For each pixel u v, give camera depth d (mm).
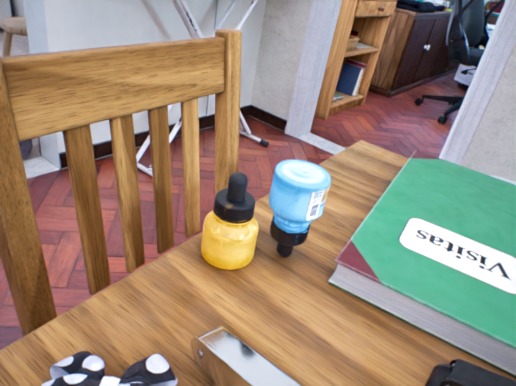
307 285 380
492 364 336
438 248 417
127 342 299
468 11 3185
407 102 3711
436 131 3165
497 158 1970
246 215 360
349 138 2754
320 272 398
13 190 393
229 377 255
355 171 600
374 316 362
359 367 314
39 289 449
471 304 353
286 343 321
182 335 312
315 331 336
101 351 289
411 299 353
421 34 3690
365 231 420
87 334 299
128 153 506
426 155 621
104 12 1695
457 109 3400
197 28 1791
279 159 2312
